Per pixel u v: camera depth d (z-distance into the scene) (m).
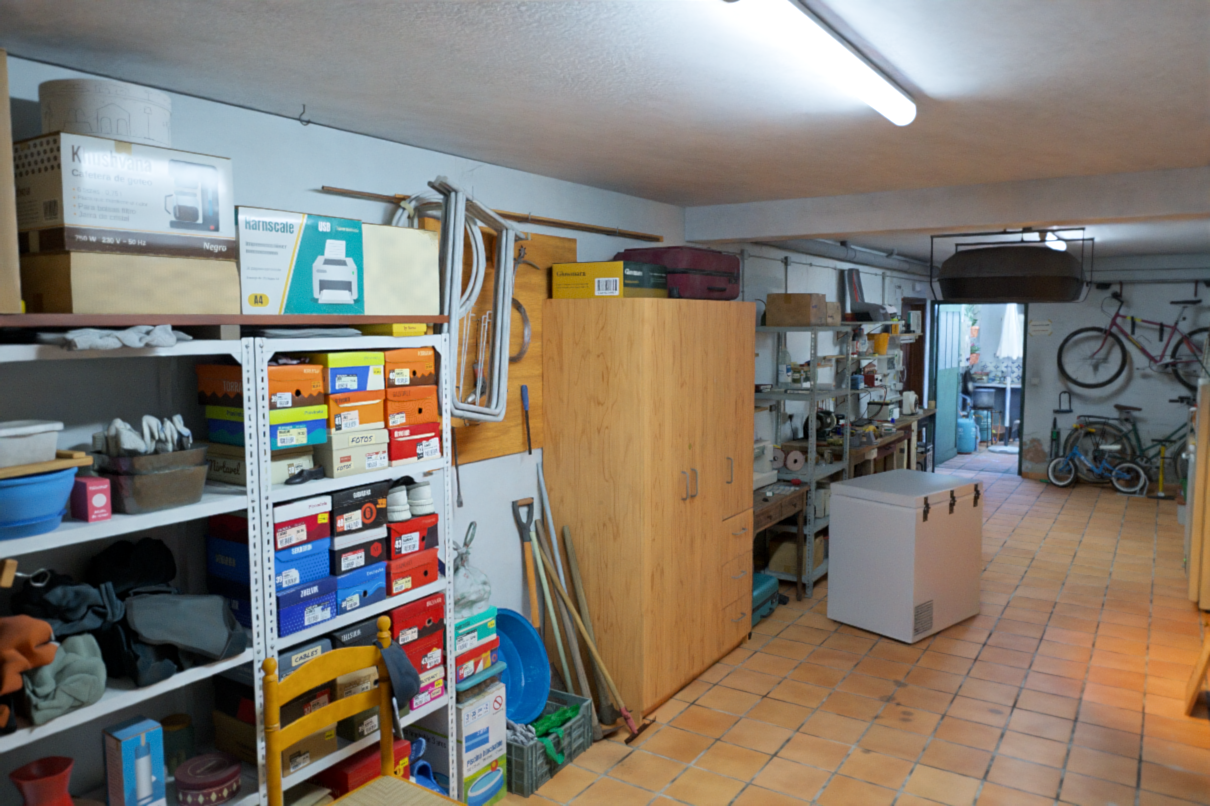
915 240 7.502
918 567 4.845
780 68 2.323
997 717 4.003
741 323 4.604
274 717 2.308
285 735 2.362
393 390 2.784
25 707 1.927
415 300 2.914
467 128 3.053
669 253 4.236
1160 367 9.193
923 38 2.075
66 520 2.058
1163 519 7.926
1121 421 9.425
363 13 1.893
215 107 2.655
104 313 2.039
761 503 5.061
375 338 2.699
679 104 2.712
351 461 2.639
